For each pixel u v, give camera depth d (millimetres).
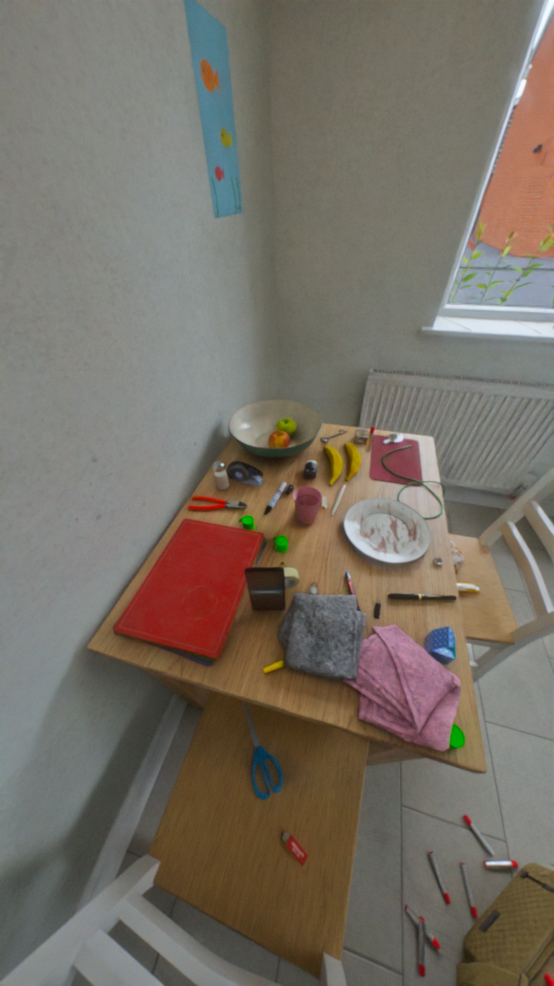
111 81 431
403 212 1023
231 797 606
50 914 616
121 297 515
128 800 823
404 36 792
